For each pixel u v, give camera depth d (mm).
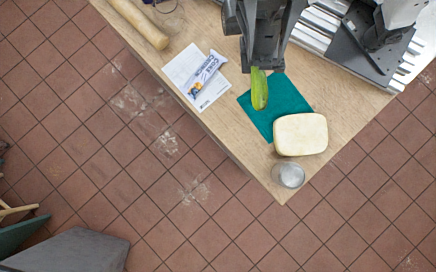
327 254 1586
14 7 1734
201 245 1593
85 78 1689
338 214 1606
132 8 733
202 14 781
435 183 1621
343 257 1584
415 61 724
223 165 1636
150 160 1640
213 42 773
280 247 1590
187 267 1581
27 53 1706
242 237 1596
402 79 719
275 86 760
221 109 755
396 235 1594
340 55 720
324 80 762
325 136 713
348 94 758
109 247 1419
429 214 1604
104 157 1643
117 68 1695
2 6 1735
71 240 1379
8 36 1716
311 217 1605
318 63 766
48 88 1684
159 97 1676
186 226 1603
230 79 763
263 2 346
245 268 1580
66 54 1704
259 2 347
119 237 1599
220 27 777
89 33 1716
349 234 1596
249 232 1599
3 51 1708
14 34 1718
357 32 715
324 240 1593
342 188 1621
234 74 764
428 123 1655
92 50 1706
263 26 497
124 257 1523
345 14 733
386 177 1626
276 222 1604
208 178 1629
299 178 686
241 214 1609
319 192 1619
